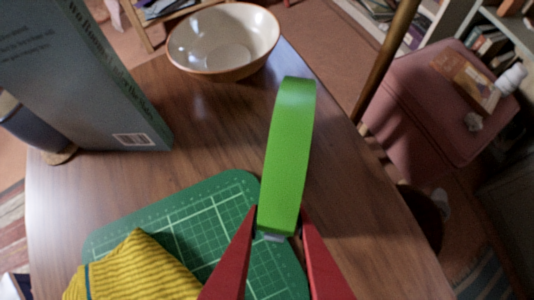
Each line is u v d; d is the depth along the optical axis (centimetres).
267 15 27.9
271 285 19.4
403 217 21.7
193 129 26.5
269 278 19.7
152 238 20.5
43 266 19.7
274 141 13.2
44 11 8.6
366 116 69.9
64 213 22.5
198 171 24.4
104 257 20.0
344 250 20.7
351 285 19.3
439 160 48.8
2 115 18.8
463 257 63.8
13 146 88.7
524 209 51.3
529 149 54.4
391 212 21.9
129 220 22.0
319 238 12.5
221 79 25.2
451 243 66.3
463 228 68.0
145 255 18.8
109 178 24.3
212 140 25.9
